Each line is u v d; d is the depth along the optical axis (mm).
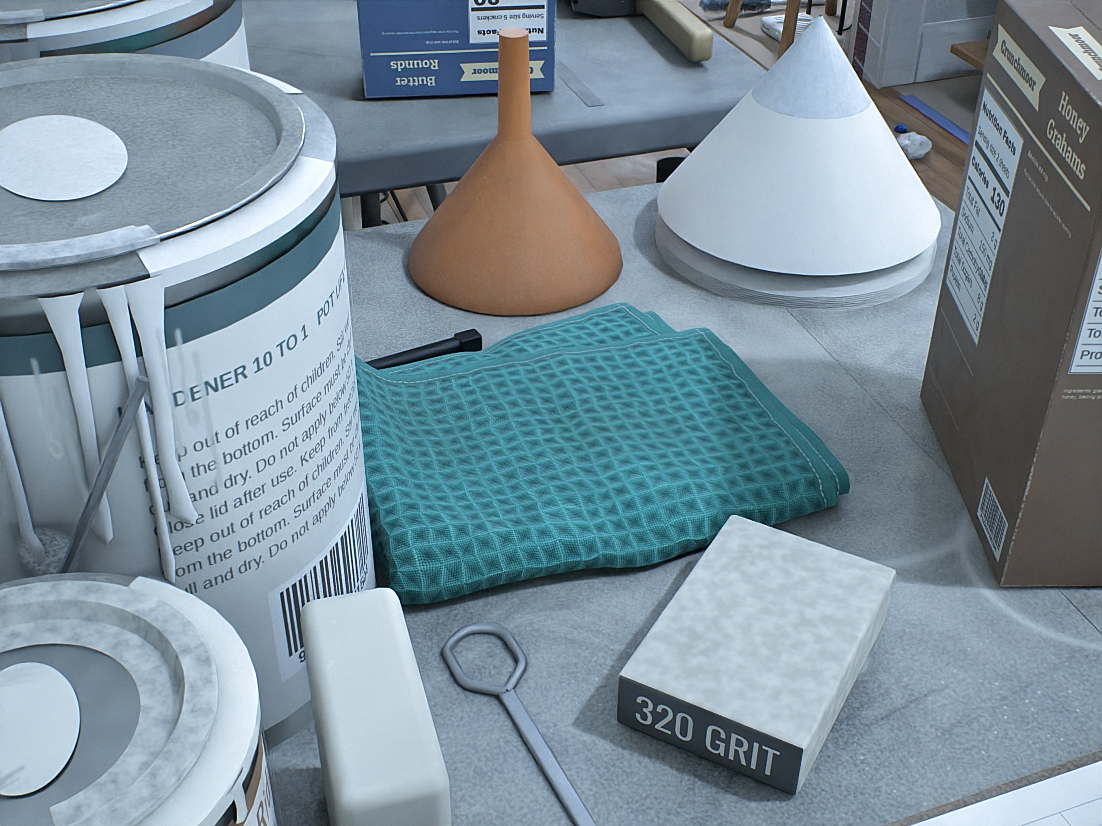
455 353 651
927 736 472
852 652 468
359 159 874
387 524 524
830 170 698
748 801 448
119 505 380
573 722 476
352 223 2281
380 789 342
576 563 527
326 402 423
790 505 557
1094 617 521
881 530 563
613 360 630
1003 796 444
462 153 897
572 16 1088
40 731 311
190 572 403
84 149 406
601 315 678
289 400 403
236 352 377
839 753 465
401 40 911
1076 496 505
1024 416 503
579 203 721
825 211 698
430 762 349
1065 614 523
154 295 349
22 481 369
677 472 559
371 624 390
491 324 696
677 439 580
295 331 395
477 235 702
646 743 468
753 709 445
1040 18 503
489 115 920
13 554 385
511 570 520
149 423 370
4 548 384
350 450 452
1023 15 506
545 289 700
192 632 332
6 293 337
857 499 580
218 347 371
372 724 359
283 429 405
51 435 362
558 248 703
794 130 700
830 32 701
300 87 959
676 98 948
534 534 524
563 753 464
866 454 607
